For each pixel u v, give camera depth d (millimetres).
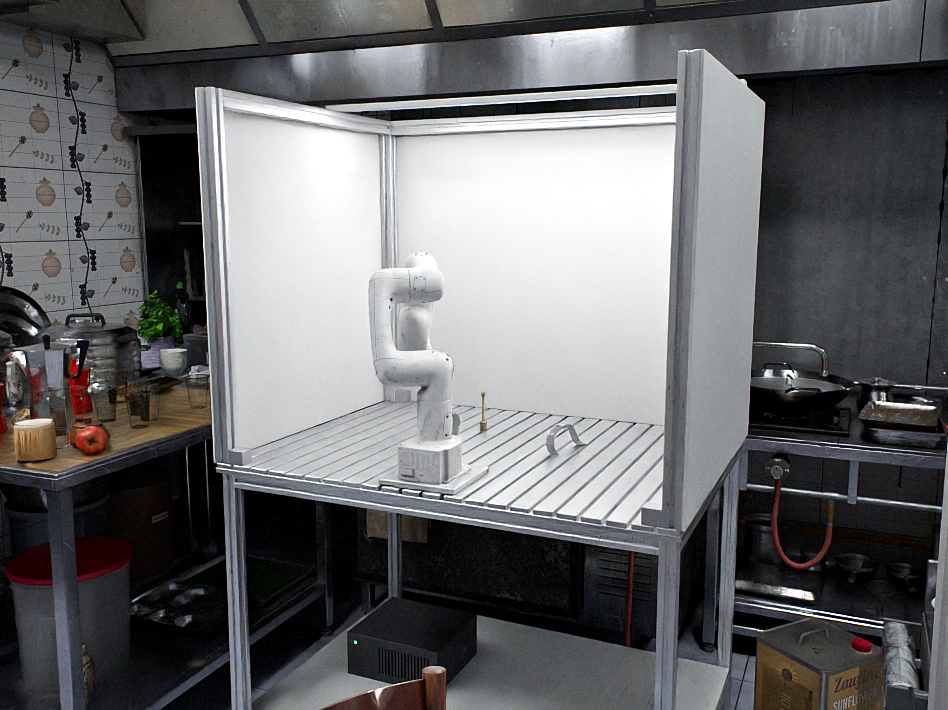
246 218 2205
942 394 3203
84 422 2260
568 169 2548
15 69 3254
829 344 3328
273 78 3362
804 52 2620
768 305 3395
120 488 3162
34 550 2586
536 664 2527
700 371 1729
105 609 2471
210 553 3344
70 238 3513
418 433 1995
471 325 2749
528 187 2607
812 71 2655
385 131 2702
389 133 2724
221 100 2040
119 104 3673
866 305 3259
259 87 3392
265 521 3790
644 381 2543
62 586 2095
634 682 2433
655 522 1713
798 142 3272
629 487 1962
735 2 2660
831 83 3202
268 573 3204
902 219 3174
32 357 2318
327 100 3283
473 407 2926
